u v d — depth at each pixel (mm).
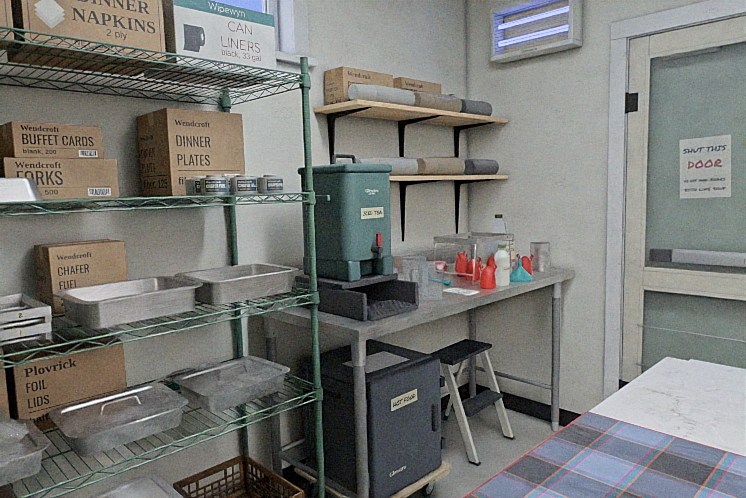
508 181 3119
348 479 2170
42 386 1574
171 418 1563
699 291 2463
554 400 2932
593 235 2792
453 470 2580
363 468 1893
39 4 1297
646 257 2718
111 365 1702
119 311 1427
